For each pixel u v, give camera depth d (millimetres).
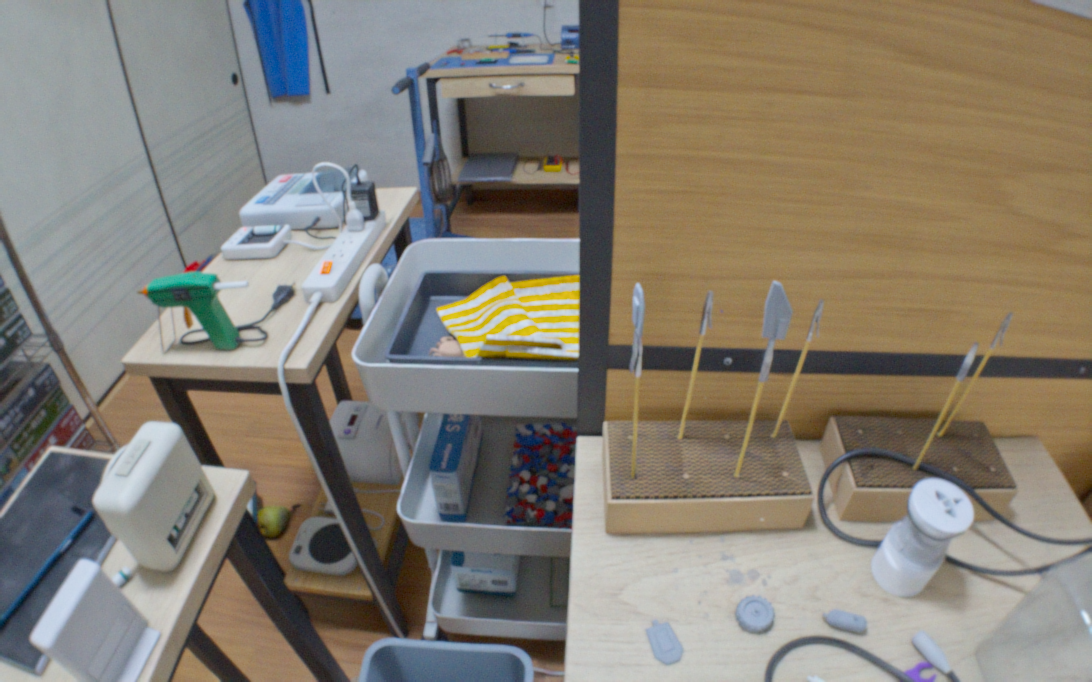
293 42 2322
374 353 727
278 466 1506
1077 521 439
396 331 738
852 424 504
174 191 2087
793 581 433
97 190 1634
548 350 674
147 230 1913
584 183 422
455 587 1113
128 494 395
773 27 341
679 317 487
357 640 1121
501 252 880
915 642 371
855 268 443
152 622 407
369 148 2684
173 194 2083
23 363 1069
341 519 820
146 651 382
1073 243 400
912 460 457
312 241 930
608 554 465
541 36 2323
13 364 1203
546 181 2383
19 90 1246
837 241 431
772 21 339
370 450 1212
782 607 416
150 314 1963
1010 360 478
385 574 1008
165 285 637
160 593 429
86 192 1584
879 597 412
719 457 482
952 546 440
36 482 510
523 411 672
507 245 873
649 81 373
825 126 377
